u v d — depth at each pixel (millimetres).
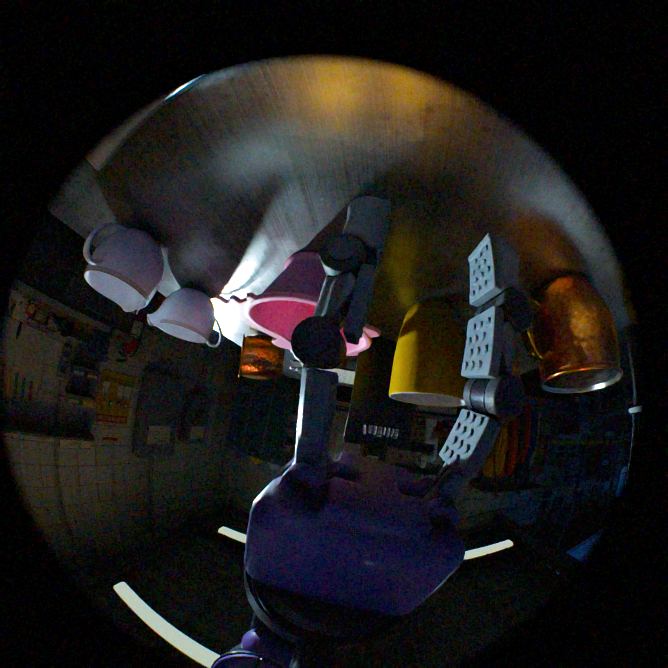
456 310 184
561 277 65
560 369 73
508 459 1689
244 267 189
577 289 50
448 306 175
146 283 129
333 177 81
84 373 772
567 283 59
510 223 63
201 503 2374
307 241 144
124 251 93
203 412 2180
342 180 82
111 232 100
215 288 239
